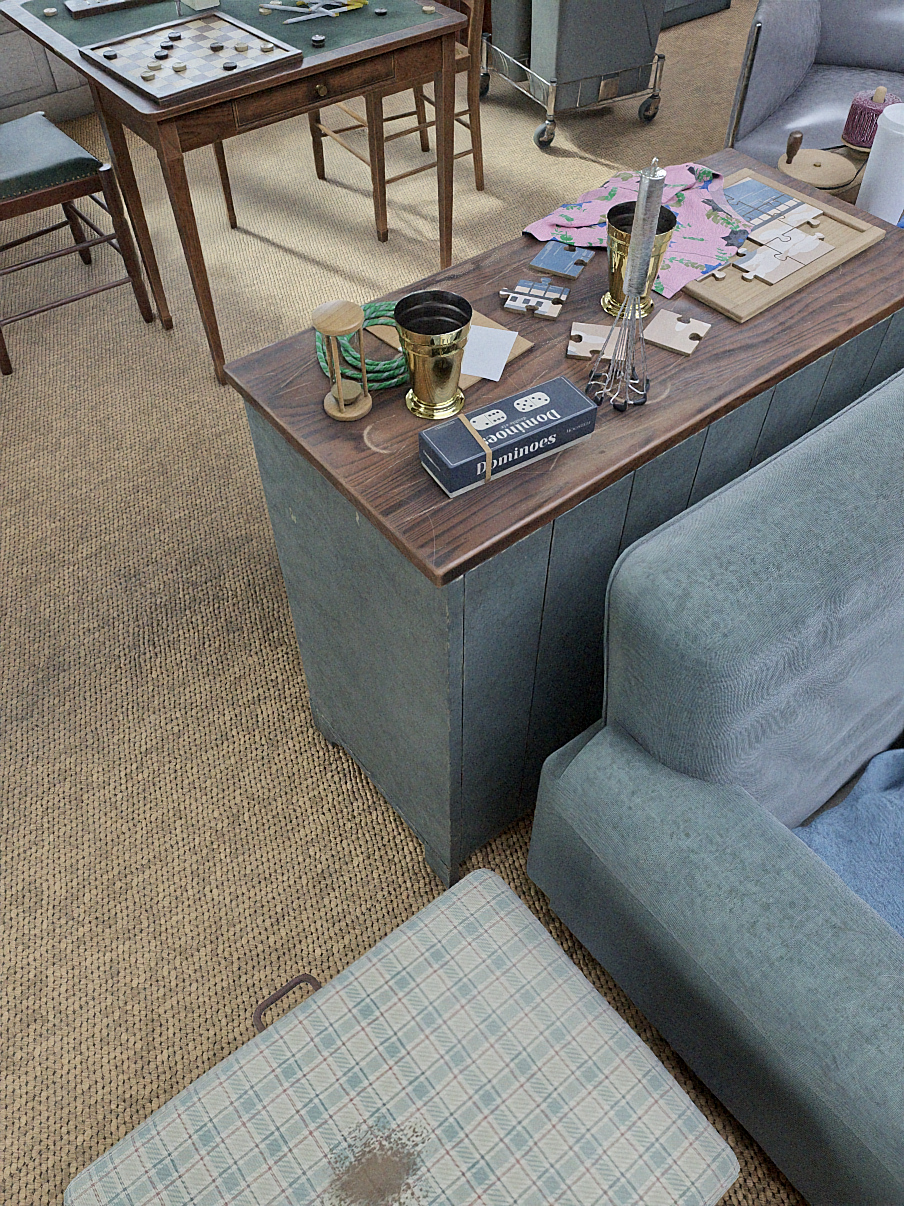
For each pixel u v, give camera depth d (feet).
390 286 8.933
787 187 4.488
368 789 5.495
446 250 8.614
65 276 9.084
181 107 6.114
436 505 3.138
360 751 5.176
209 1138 3.142
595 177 10.336
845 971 2.851
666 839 3.156
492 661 3.607
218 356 7.720
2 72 10.606
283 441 3.617
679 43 12.867
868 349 4.075
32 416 7.711
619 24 10.114
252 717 5.818
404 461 3.280
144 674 6.031
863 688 3.538
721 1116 4.379
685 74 12.174
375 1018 3.392
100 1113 4.395
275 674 6.027
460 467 3.062
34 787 5.508
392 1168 3.069
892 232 4.281
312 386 3.555
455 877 5.024
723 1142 3.187
